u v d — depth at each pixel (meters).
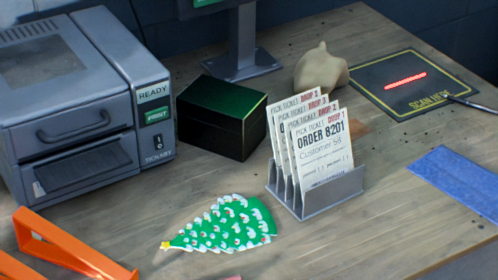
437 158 1.264
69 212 1.163
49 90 1.107
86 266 1.063
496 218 1.149
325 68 1.382
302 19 1.667
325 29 1.630
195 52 1.552
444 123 1.351
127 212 1.163
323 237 1.119
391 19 1.832
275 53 1.549
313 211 1.151
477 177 1.225
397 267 1.071
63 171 1.110
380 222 1.145
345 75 1.416
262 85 1.451
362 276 1.057
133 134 1.177
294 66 1.508
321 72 1.381
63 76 1.137
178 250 1.097
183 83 1.458
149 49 1.507
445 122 1.353
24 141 1.076
